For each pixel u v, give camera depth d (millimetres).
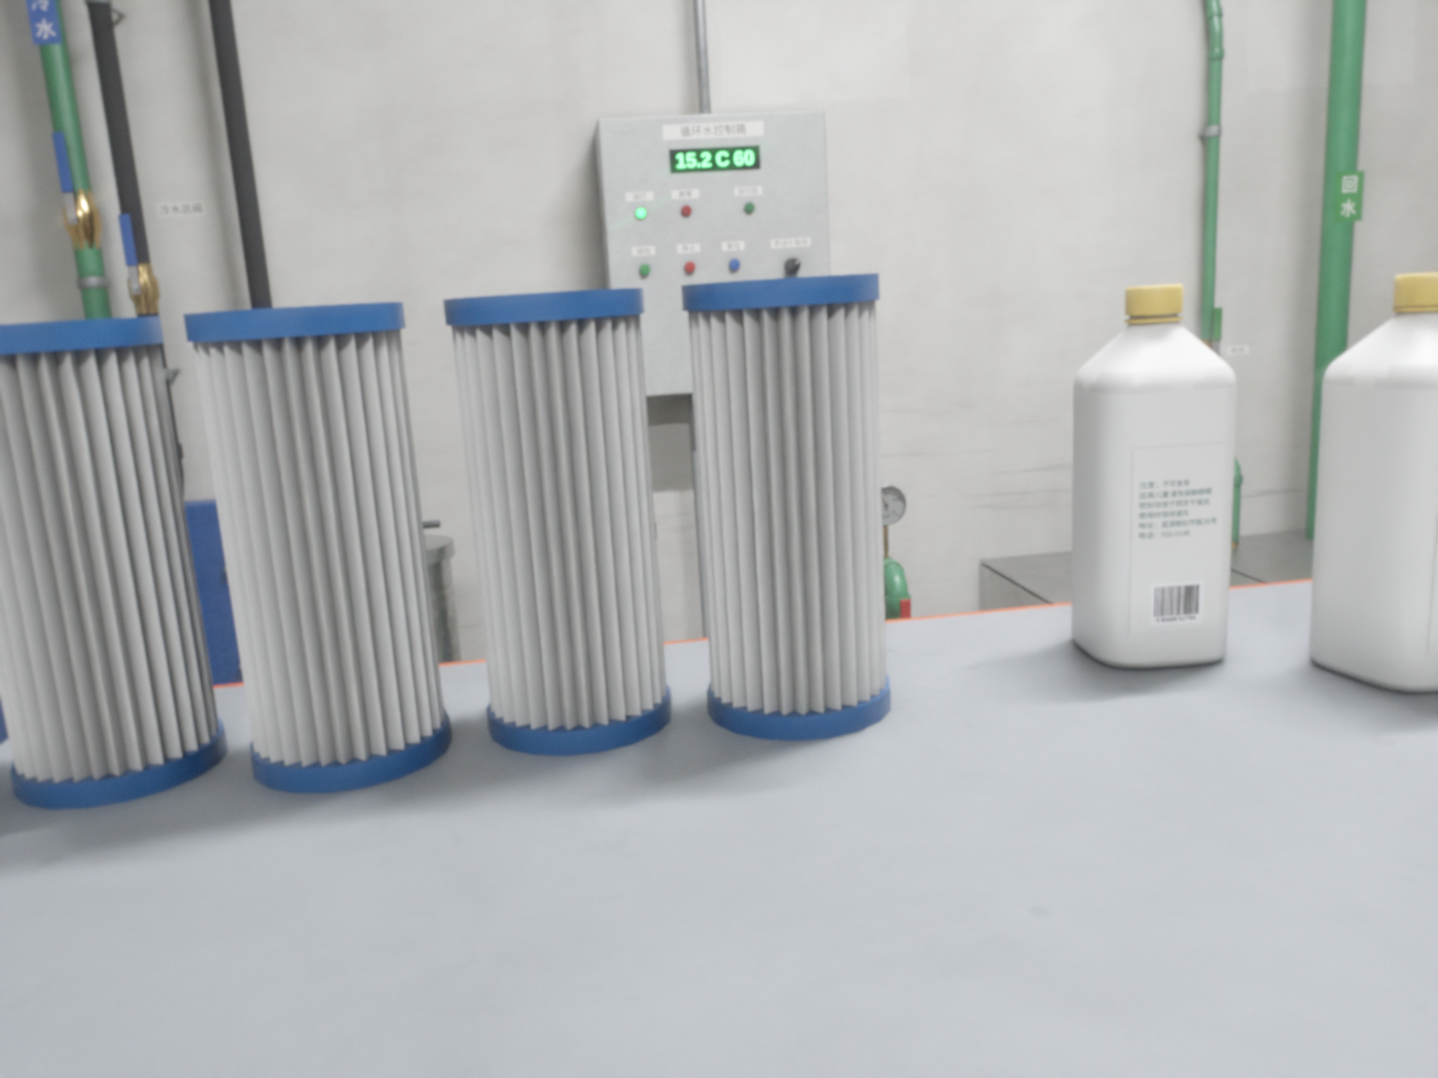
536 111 2593
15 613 589
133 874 526
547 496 606
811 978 415
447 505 2743
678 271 2542
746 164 2514
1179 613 703
